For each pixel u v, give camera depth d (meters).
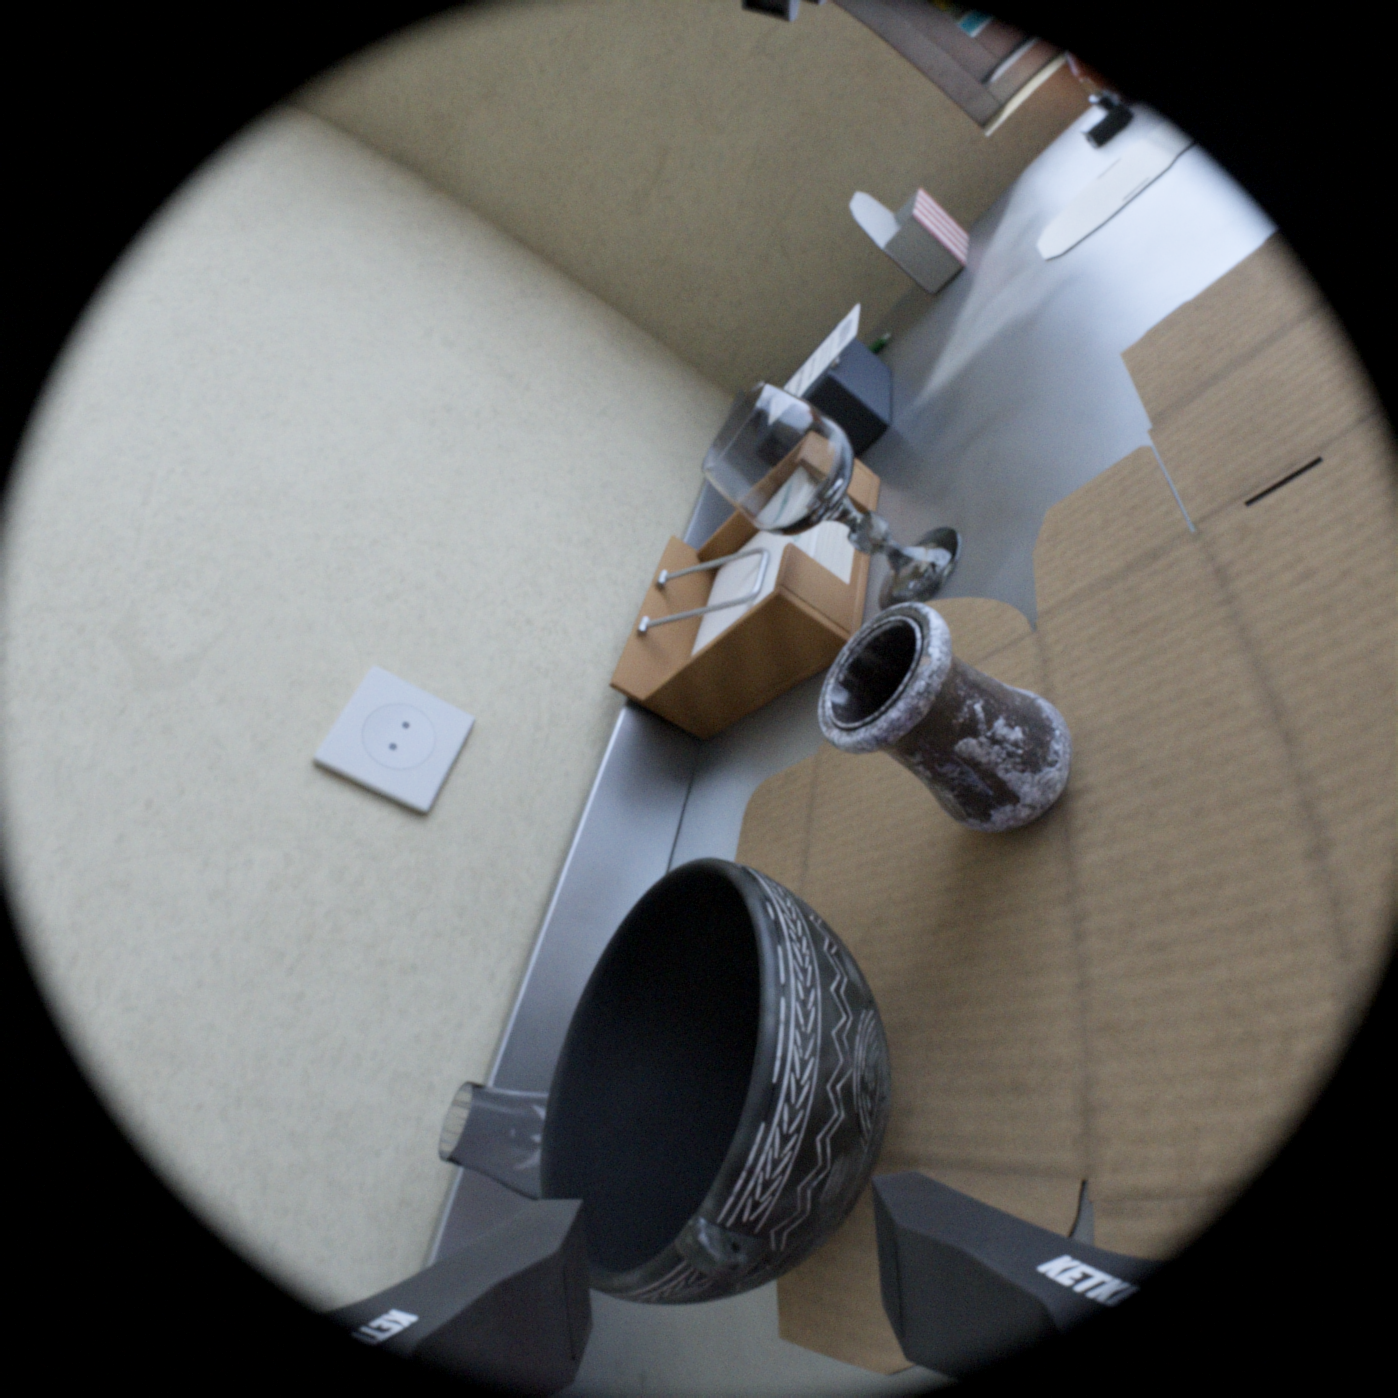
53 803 0.312
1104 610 0.258
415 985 0.390
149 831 0.339
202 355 0.478
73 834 0.313
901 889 0.278
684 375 0.875
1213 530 0.227
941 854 0.269
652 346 0.862
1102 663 0.246
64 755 0.325
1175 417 0.270
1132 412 0.300
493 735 0.494
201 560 0.419
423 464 0.563
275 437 0.489
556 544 0.612
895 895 0.279
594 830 0.469
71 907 0.298
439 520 0.548
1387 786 0.140
